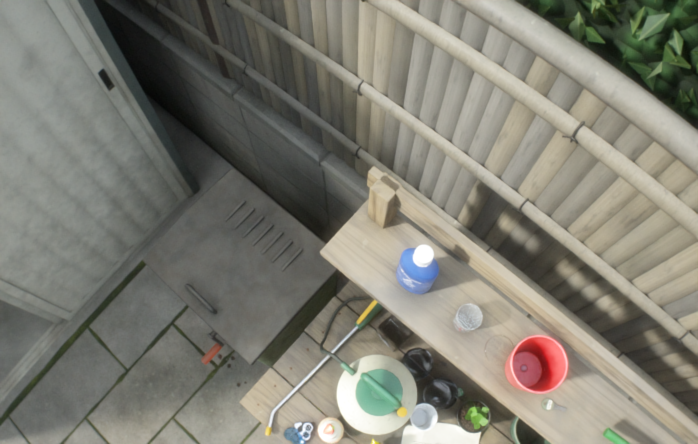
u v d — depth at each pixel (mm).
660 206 792
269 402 1439
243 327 1533
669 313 1011
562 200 1023
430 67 1002
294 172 2020
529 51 779
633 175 793
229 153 2512
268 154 2077
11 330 2349
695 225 763
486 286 1063
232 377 2288
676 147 680
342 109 1409
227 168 2630
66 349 2327
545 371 982
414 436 1403
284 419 1423
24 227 1740
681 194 765
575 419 969
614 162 804
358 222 1111
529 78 829
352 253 1088
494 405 1430
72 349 2324
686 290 917
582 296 1238
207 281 1578
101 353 2319
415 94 1102
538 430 965
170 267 1597
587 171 901
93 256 2212
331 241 1097
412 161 1348
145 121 1926
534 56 786
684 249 852
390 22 971
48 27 1312
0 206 1579
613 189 880
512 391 991
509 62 831
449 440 1398
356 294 1542
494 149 1059
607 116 763
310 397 1444
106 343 2335
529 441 1390
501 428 1408
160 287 2426
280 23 1258
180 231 1627
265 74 1578
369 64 1139
